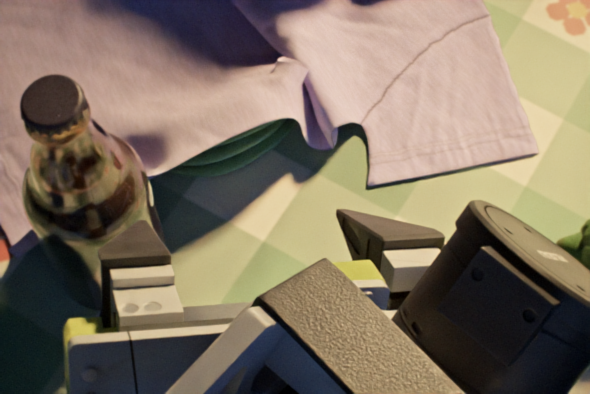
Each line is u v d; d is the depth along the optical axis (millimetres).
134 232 449
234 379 278
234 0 776
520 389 300
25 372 675
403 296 435
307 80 726
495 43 771
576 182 726
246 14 768
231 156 721
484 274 288
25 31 778
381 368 265
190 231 714
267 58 762
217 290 697
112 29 777
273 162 735
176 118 708
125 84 758
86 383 388
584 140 740
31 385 672
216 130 690
